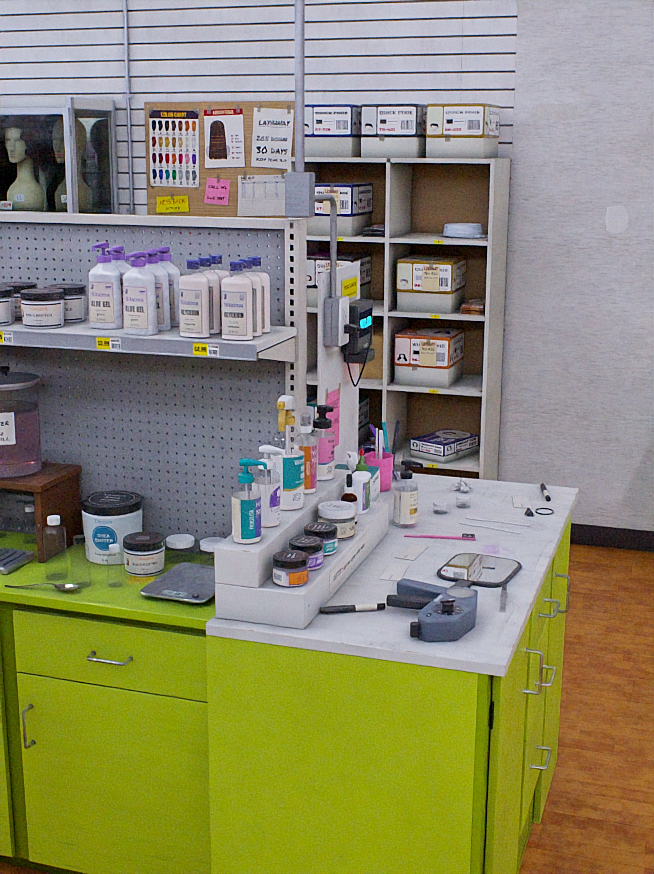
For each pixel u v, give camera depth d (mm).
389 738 2257
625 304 5215
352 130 5053
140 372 2987
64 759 2825
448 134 4925
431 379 5198
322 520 2581
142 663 2691
